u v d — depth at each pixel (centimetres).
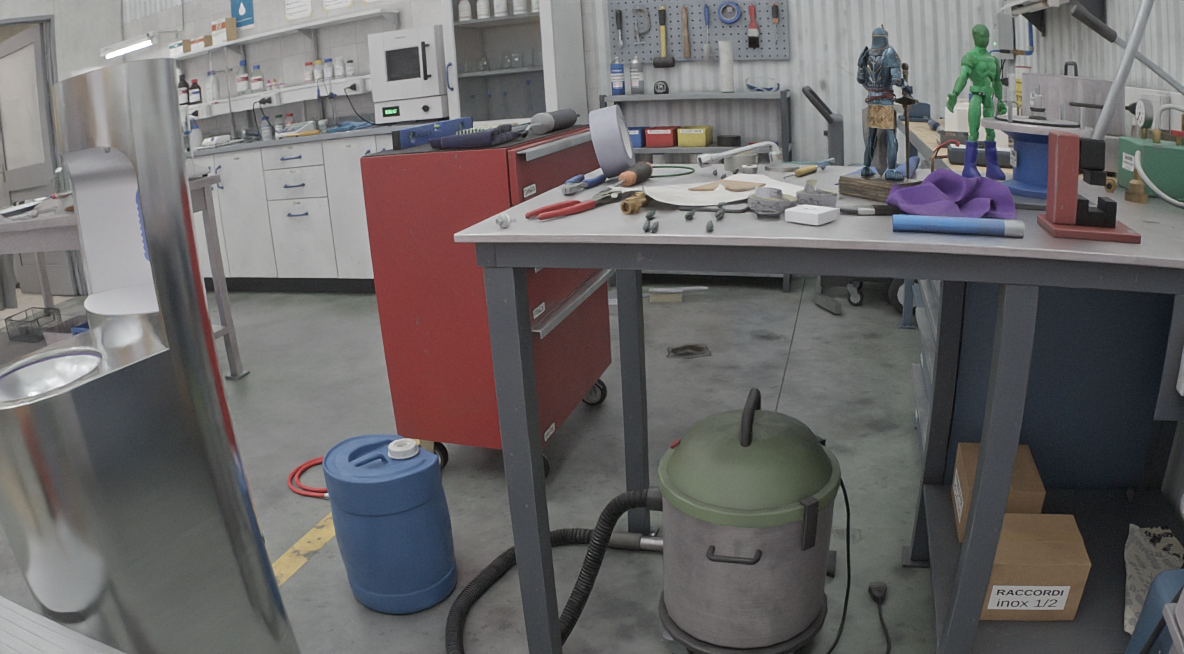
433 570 162.5
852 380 268.9
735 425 136.0
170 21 475.3
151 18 480.1
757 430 133.5
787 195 108.6
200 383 106.0
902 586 157.9
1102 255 77.4
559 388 217.8
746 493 126.2
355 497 152.5
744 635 133.1
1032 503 128.6
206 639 107.7
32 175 471.3
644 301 376.0
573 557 181.7
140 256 113.7
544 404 207.5
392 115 393.7
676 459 138.4
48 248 238.5
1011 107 102.6
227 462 112.0
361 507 153.1
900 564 165.6
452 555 169.9
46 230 236.1
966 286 151.7
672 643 142.3
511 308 107.2
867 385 263.7
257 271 438.3
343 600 167.6
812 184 112.3
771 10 356.1
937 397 152.0
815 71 363.7
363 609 164.4
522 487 116.4
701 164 145.3
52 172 459.8
